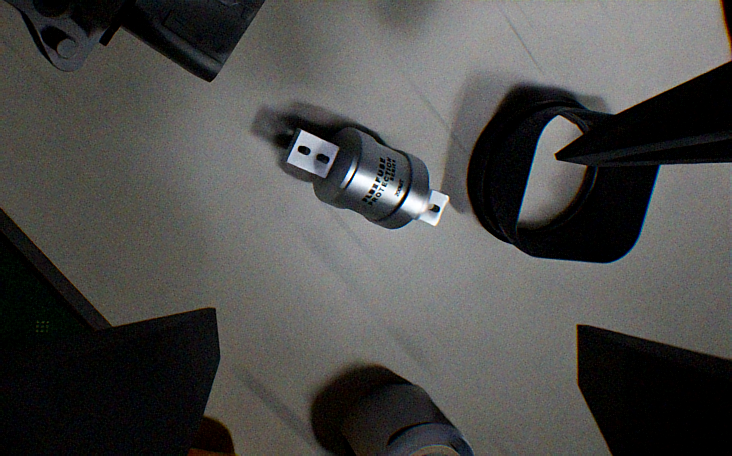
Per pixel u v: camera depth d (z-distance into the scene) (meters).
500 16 0.209
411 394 0.223
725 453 0.051
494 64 0.212
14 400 0.050
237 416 0.218
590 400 0.077
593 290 0.242
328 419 0.227
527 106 0.213
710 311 0.258
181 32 0.145
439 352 0.232
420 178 0.184
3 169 0.183
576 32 0.217
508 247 0.229
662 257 0.247
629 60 0.224
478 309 0.232
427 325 0.228
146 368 0.071
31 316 0.179
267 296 0.211
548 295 0.238
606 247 0.214
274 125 0.199
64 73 0.181
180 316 0.087
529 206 0.227
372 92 0.204
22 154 0.183
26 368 0.054
